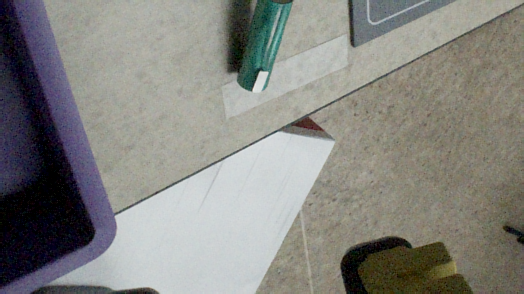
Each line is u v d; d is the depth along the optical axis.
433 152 2.129
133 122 0.317
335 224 2.027
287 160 0.627
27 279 0.273
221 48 0.325
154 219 0.572
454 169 2.243
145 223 0.569
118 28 0.290
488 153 2.315
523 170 2.513
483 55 2.036
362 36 0.369
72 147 0.256
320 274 2.108
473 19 0.419
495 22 1.993
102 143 0.313
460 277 0.124
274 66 0.348
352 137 1.881
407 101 1.939
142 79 0.309
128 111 0.313
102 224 0.282
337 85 0.380
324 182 1.907
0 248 0.283
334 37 0.362
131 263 0.581
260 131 0.365
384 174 2.042
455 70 1.994
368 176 2.004
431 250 0.133
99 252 0.288
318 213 1.958
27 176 0.295
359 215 2.072
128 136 0.320
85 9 0.277
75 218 0.293
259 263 0.675
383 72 0.396
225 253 0.641
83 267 0.554
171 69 0.315
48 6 0.268
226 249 0.639
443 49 1.918
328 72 0.371
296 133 0.619
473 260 2.634
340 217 2.024
